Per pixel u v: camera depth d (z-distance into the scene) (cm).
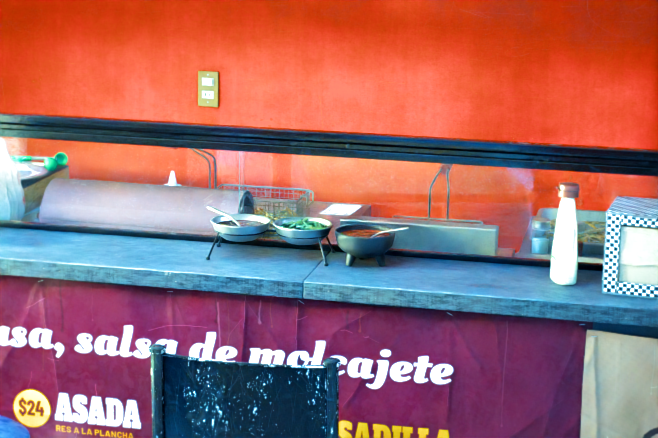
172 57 483.7
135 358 293.7
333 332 284.2
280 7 470.1
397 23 460.7
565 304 271.6
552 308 272.2
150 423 296.0
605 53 445.0
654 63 441.6
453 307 276.1
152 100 488.8
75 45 492.4
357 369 284.6
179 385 248.9
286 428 247.1
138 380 294.6
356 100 469.5
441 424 283.3
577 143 452.9
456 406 282.0
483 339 278.3
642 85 443.9
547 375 277.3
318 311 284.4
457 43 456.8
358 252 289.7
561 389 277.6
